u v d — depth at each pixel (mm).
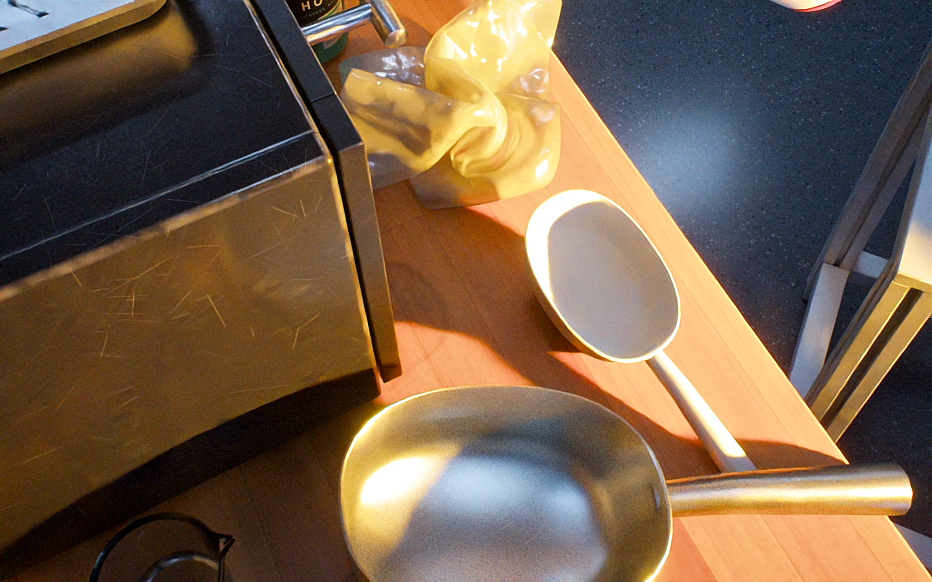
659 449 626
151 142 432
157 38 462
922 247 899
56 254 405
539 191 723
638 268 669
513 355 659
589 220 677
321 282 496
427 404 571
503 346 662
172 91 446
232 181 422
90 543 602
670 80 1903
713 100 1878
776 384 647
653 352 625
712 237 1729
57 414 476
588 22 1979
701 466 621
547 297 627
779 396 643
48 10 469
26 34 427
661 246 699
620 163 735
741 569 591
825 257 1539
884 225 1738
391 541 572
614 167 733
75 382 463
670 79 1904
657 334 646
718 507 570
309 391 576
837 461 622
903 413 1569
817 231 1733
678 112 1865
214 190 420
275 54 457
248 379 534
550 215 666
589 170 732
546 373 652
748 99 1878
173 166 426
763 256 1709
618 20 1981
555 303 664
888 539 599
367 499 575
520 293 681
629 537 580
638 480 583
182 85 448
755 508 574
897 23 1967
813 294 1521
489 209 716
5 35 427
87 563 597
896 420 1564
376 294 539
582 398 585
